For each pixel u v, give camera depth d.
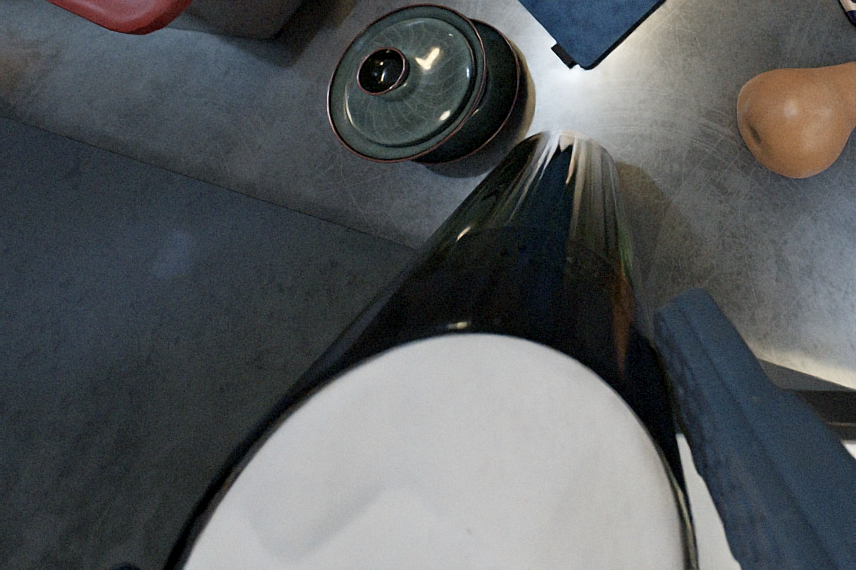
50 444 0.875
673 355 0.056
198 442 0.865
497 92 0.260
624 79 0.271
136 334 0.952
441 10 0.231
